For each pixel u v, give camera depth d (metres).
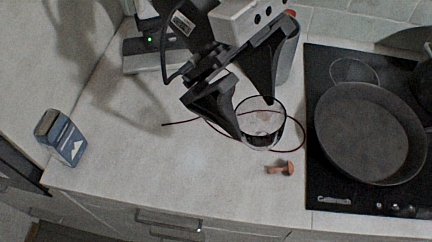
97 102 0.727
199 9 0.261
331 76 0.774
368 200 0.577
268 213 0.572
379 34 0.836
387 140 0.653
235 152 0.649
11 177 0.581
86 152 0.645
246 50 0.266
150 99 0.732
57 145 0.543
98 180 0.607
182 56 0.796
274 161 0.637
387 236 0.543
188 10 0.260
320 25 0.854
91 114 0.706
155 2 0.267
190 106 0.326
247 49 0.264
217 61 0.249
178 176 0.616
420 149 0.605
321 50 0.832
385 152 0.634
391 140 0.653
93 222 1.013
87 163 0.629
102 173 0.616
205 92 0.260
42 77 0.582
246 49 0.266
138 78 0.773
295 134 0.676
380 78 0.774
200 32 0.266
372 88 0.699
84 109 0.715
